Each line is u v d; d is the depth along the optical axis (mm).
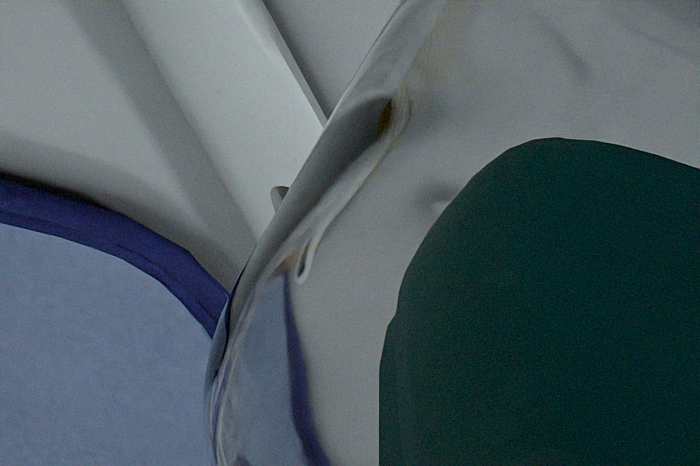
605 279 84
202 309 347
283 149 318
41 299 357
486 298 82
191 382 359
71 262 350
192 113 319
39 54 332
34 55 332
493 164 91
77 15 325
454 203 90
